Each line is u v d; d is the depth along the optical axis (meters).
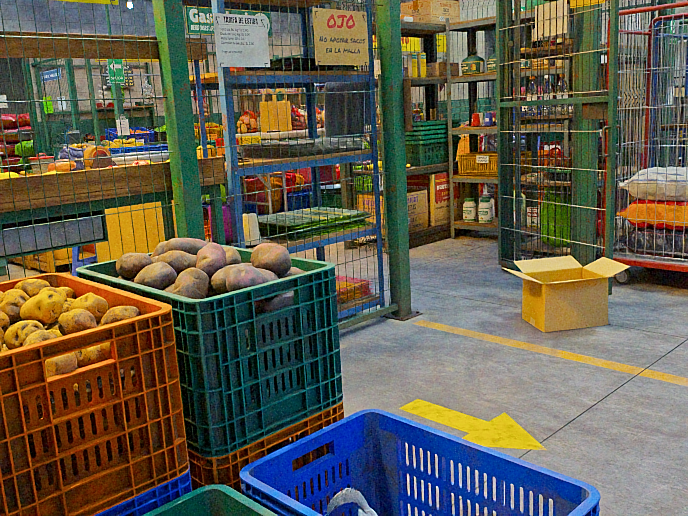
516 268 4.280
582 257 3.947
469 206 5.563
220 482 1.299
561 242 4.318
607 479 1.962
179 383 1.207
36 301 1.219
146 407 1.153
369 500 1.466
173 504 1.126
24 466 1.032
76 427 1.084
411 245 5.385
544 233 4.381
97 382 1.138
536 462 2.077
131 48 2.472
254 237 3.093
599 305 3.270
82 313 1.157
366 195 5.357
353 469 1.420
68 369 1.066
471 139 5.771
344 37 3.133
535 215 5.159
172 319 1.184
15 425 1.017
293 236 3.223
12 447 1.018
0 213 2.272
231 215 2.927
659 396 2.482
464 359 2.958
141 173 2.584
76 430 1.084
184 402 1.301
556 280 3.465
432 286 4.201
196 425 1.276
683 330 3.159
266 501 1.157
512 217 4.396
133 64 10.842
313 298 1.397
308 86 3.723
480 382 2.702
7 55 2.158
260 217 3.499
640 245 3.909
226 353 1.261
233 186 2.881
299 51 13.145
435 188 5.526
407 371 2.860
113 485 1.140
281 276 1.410
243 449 1.325
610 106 3.421
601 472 2.001
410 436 1.367
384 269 4.727
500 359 2.933
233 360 1.270
